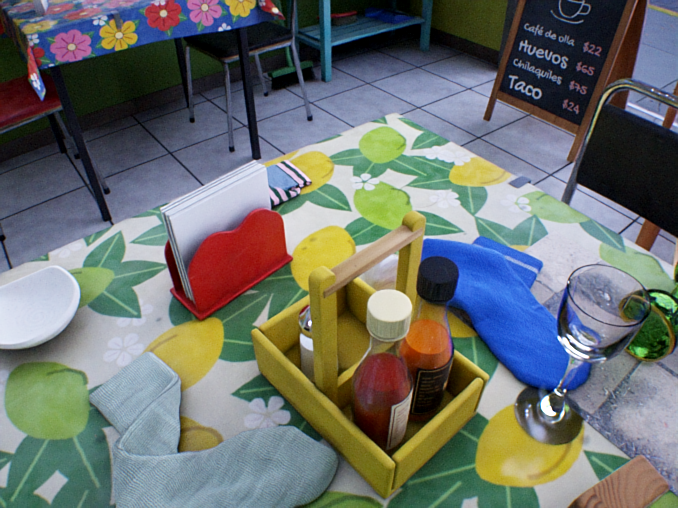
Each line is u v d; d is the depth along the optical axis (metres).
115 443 0.414
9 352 0.529
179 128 2.491
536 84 2.212
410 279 0.418
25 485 0.417
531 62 2.203
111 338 0.543
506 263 0.575
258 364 0.497
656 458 0.418
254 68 2.929
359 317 0.540
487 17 2.940
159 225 0.690
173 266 0.564
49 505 0.404
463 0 3.022
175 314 0.567
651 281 0.584
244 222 0.545
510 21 2.753
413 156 0.806
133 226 0.690
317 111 2.580
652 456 0.419
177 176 2.160
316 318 0.359
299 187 0.744
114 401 0.472
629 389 0.473
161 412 0.445
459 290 0.547
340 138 0.854
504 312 0.532
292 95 2.735
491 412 0.465
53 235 1.884
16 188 2.144
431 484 0.416
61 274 0.577
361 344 0.521
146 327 0.554
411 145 0.832
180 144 2.369
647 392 0.469
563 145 2.290
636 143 0.847
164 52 2.557
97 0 1.662
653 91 0.808
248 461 0.419
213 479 0.413
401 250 0.402
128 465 0.401
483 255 0.579
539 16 2.111
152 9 1.578
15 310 0.557
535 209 0.696
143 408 0.467
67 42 1.471
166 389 0.462
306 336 0.442
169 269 0.562
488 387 0.485
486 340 0.521
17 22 1.534
